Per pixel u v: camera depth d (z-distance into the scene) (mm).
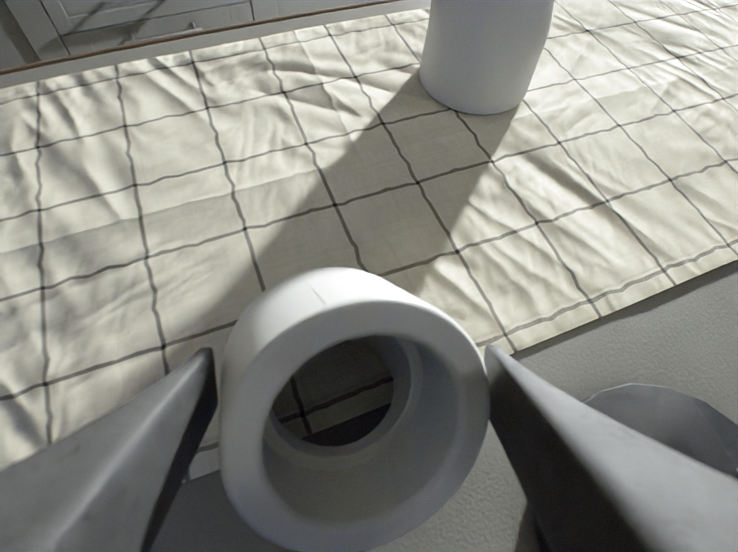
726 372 195
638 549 58
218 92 272
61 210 220
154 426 87
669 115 284
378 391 183
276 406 177
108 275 204
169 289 202
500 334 199
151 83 273
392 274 212
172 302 198
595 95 289
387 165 247
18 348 184
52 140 245
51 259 206
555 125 272
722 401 188
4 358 181
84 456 74
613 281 216
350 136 258
